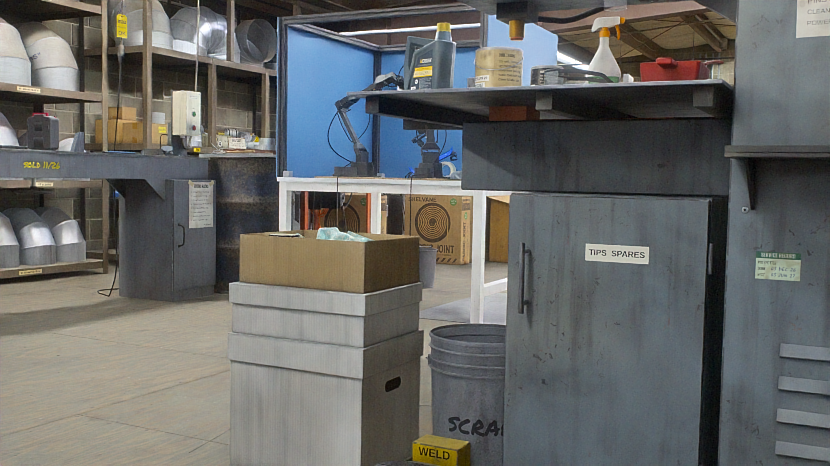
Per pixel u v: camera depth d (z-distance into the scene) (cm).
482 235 426.8
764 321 157.3
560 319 181.8
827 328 152.6
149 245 517.6
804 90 152.5
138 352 366.7
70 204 713.6
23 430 254.3
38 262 606.4
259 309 217.6
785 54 153.6
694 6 797.5
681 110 207.5
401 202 836.4
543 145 197.0
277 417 216.2
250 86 915.1
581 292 179.5
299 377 212.7
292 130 489.0
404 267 221.6
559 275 181.5
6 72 570.7
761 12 155.1
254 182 544.7
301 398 212.6
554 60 512.9
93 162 461.4
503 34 435.6
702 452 172.0
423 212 776.0
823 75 151.0
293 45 486.1
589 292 178.7
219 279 552.3
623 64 1443.1
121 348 374.3
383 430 214.8
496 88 169.6
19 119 667.0
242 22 816.8
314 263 210.9
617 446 177.5
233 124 893.2
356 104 551.4
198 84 843.7
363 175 466.4
